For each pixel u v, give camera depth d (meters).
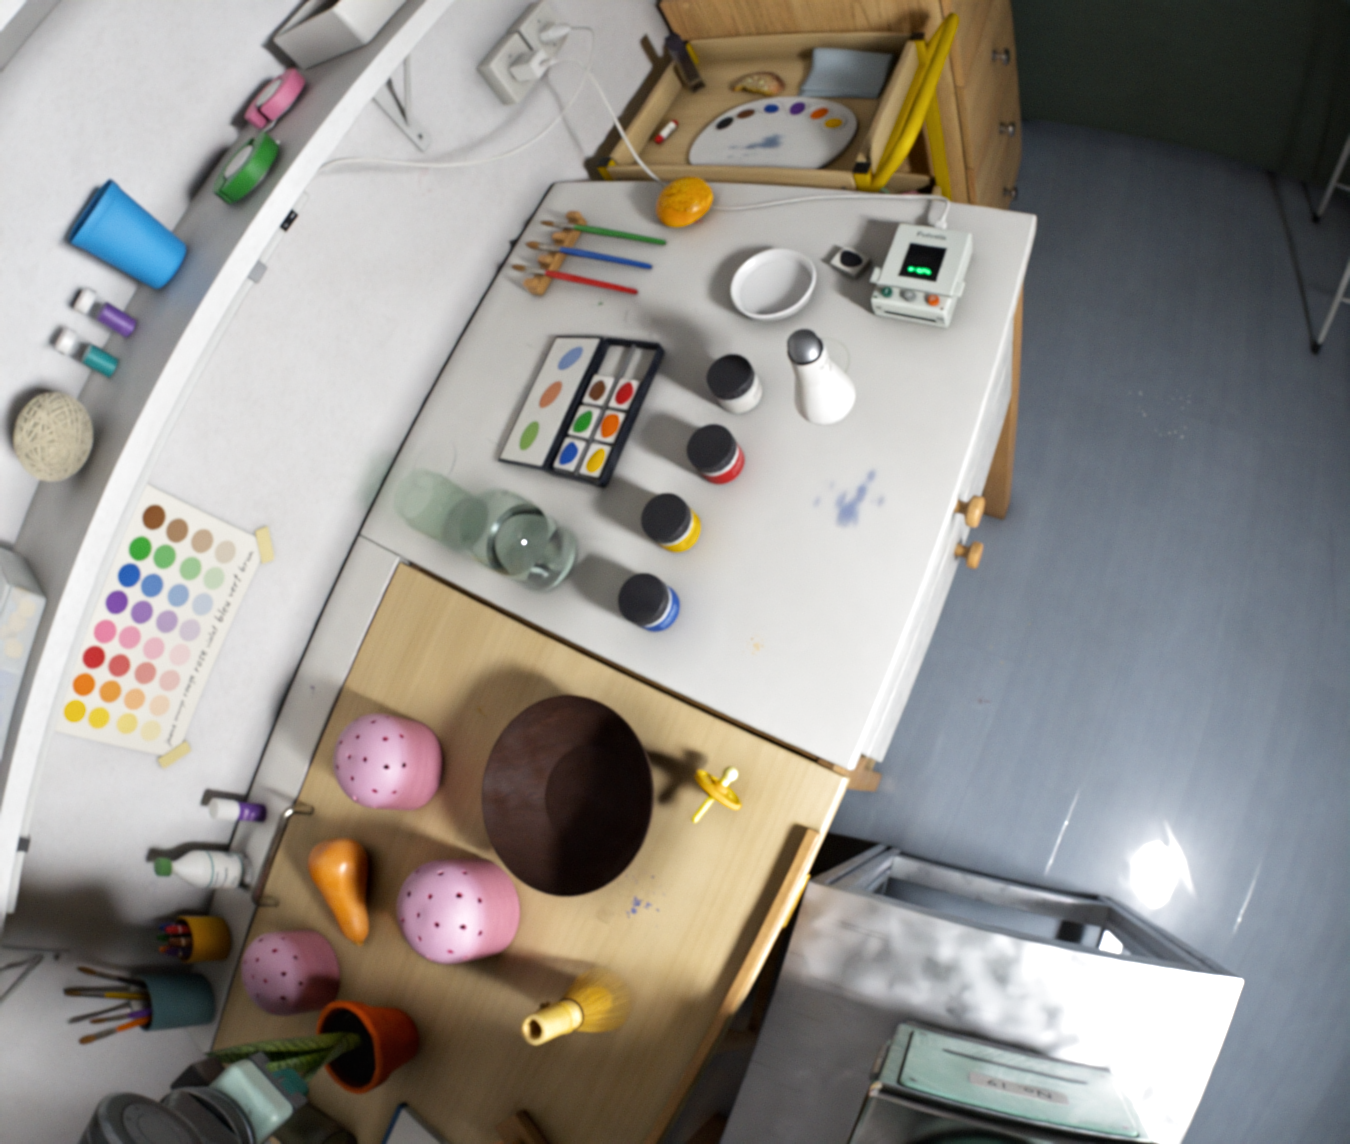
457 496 0.834
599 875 0.578
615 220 0.884
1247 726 0.965
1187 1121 0.400
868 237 0.708
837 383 0.596
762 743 0.588
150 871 0.734
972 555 0.764
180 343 0.444
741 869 0.559
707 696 0.622
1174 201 1.295
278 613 0.831
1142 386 1.227
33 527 0.501
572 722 0.647
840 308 0.694
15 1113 0.530
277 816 0.803
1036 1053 0.456
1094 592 1.164
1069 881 1.027
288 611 0.844
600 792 0.633
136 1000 0.700
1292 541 1.009
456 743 0.720
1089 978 0.499
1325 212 1.102
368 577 0.858
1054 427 1.288
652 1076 0.524
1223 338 1.170
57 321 0.506
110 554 0.450
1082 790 1.069
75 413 0.442
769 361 0.709
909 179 1.106
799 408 0.630
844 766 0.553
